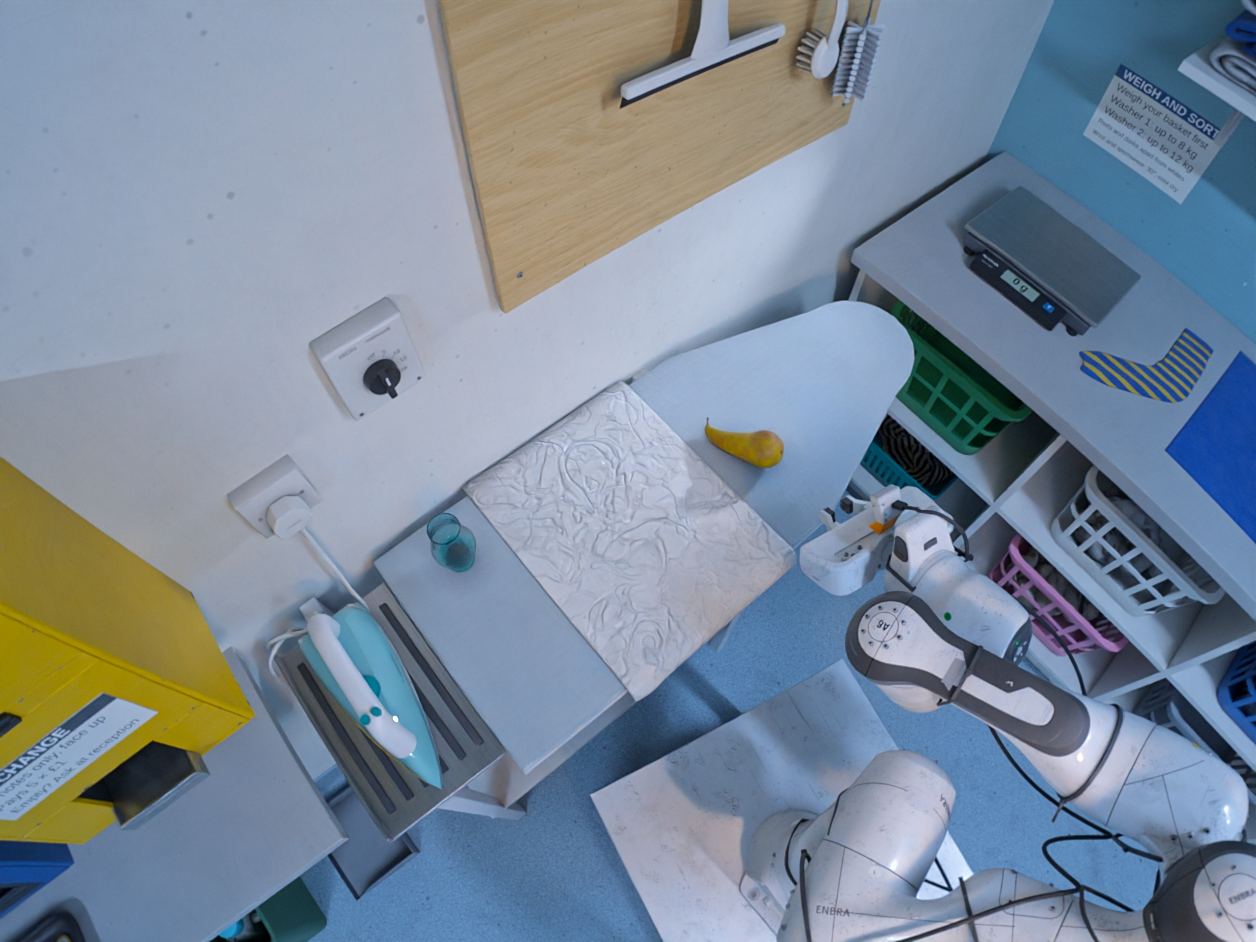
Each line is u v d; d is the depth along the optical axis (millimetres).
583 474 1107
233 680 770
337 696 891
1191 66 982
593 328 1060
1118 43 1235
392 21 516
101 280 494
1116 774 549
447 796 896
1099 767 557
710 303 1257
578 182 769
